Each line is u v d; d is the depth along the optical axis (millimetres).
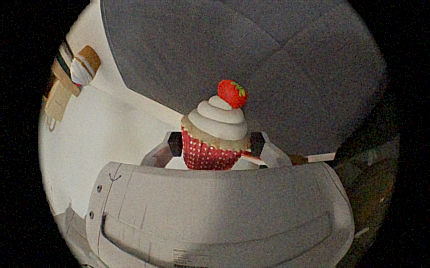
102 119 280
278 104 90
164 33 54
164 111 199
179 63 82
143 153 337
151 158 76
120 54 73
